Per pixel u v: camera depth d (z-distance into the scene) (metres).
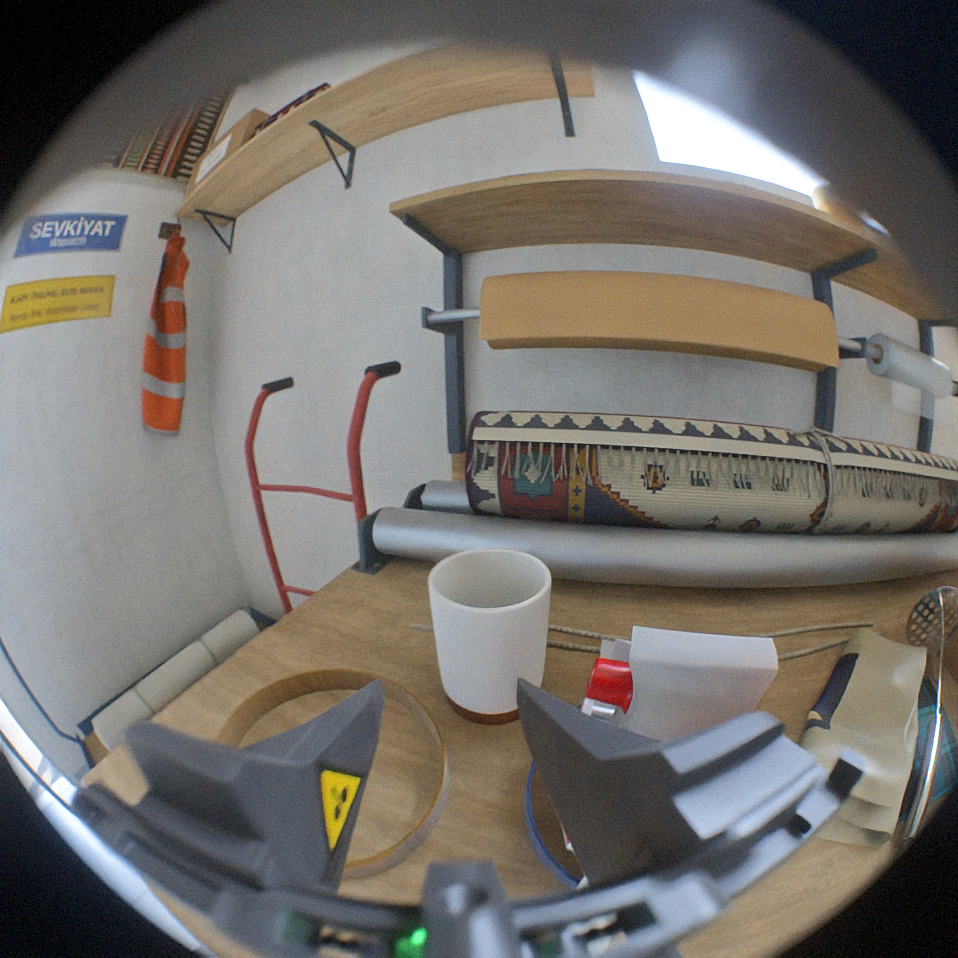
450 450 0.739
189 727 0.150
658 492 0.336
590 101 0.445
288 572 1.125
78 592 0.478
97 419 0.577
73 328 0.403
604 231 0.508
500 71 0.372
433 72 0.365
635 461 0.340
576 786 0.057
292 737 0.054
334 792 0.051
